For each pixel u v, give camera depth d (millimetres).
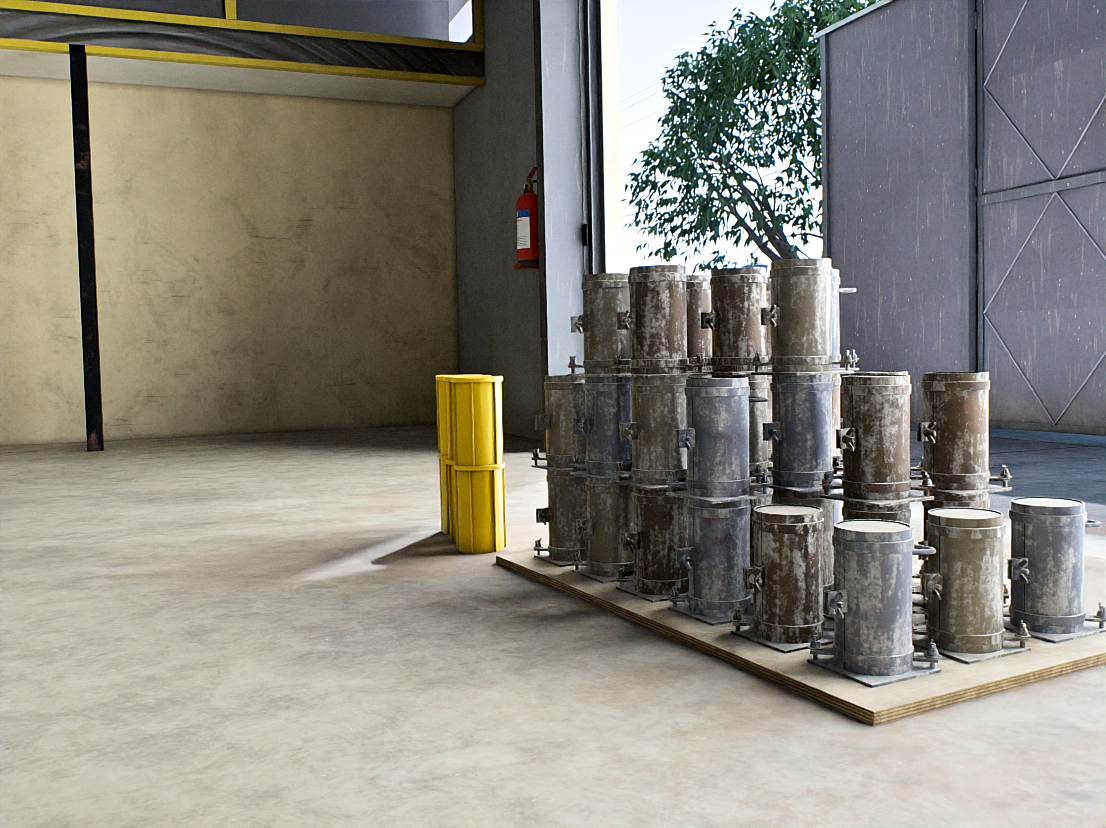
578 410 2137
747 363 1895
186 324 6259
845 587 1375
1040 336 4772
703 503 1674
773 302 1775
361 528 2760
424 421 6856
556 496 2155
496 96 5938
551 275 4744
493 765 1143
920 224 5449
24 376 5933
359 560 2323
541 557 2201
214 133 6272
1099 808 1001
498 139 5935
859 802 1028
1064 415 4673
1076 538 1527
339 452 5017
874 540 1346
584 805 1036
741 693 1365
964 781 1072
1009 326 4953
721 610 1673
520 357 5723
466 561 2285
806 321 1734
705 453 1667
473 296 6542
